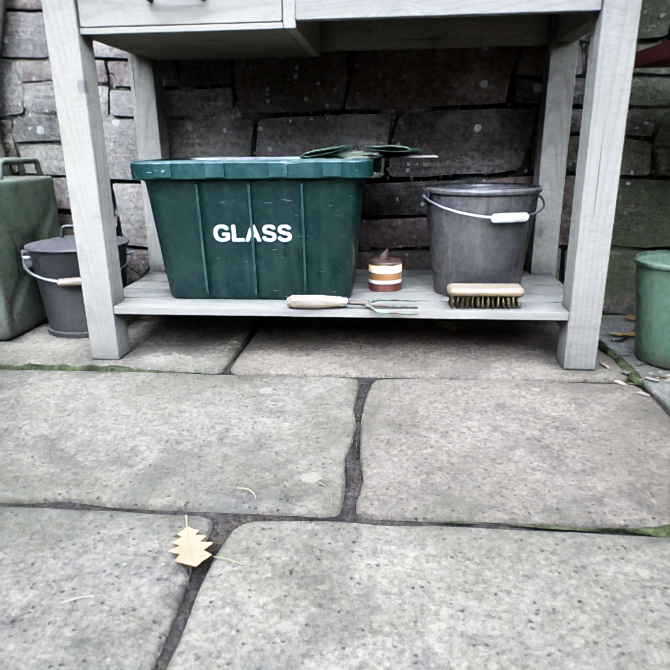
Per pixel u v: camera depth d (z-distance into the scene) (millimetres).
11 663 620
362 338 1633
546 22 1567
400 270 1554
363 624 664
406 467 984
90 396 1277
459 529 827
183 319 1831
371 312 1391
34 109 1838
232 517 876
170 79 1773
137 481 949
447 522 850
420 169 1786
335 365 1439
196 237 1435
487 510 868
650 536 823
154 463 1004
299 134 1785
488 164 1756
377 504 886
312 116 1766
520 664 611
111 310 1444
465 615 675
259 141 1808
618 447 1036
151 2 1238
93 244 1398
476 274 1432
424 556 773
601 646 632
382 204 1828
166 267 1485
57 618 679
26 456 1031
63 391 1303
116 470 984
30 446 1066
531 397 1243
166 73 1768
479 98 1706
